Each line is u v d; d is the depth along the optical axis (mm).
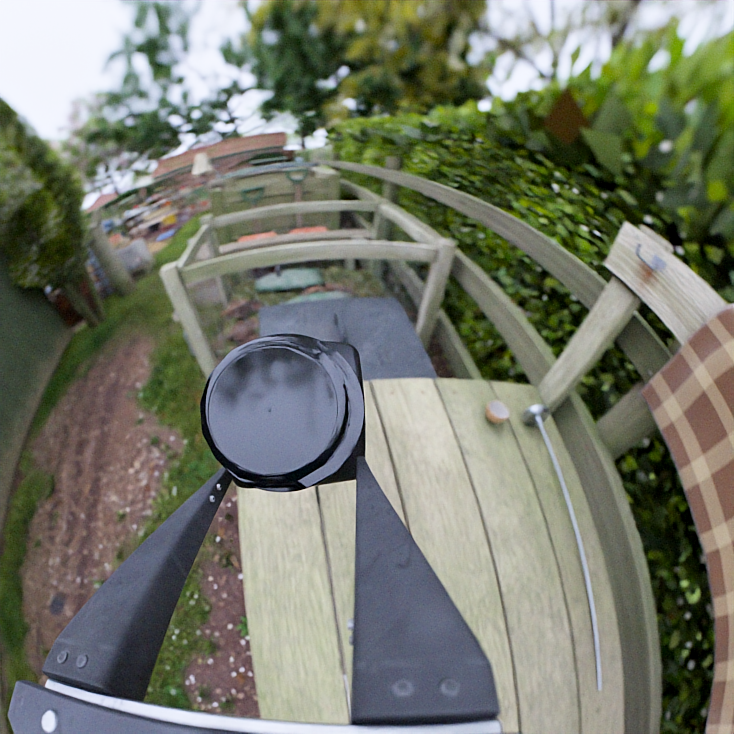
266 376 104
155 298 1766
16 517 1366
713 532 182
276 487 143
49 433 1505
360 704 62
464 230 736
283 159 2316
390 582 84
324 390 106
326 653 412
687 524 473
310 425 113
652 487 582
